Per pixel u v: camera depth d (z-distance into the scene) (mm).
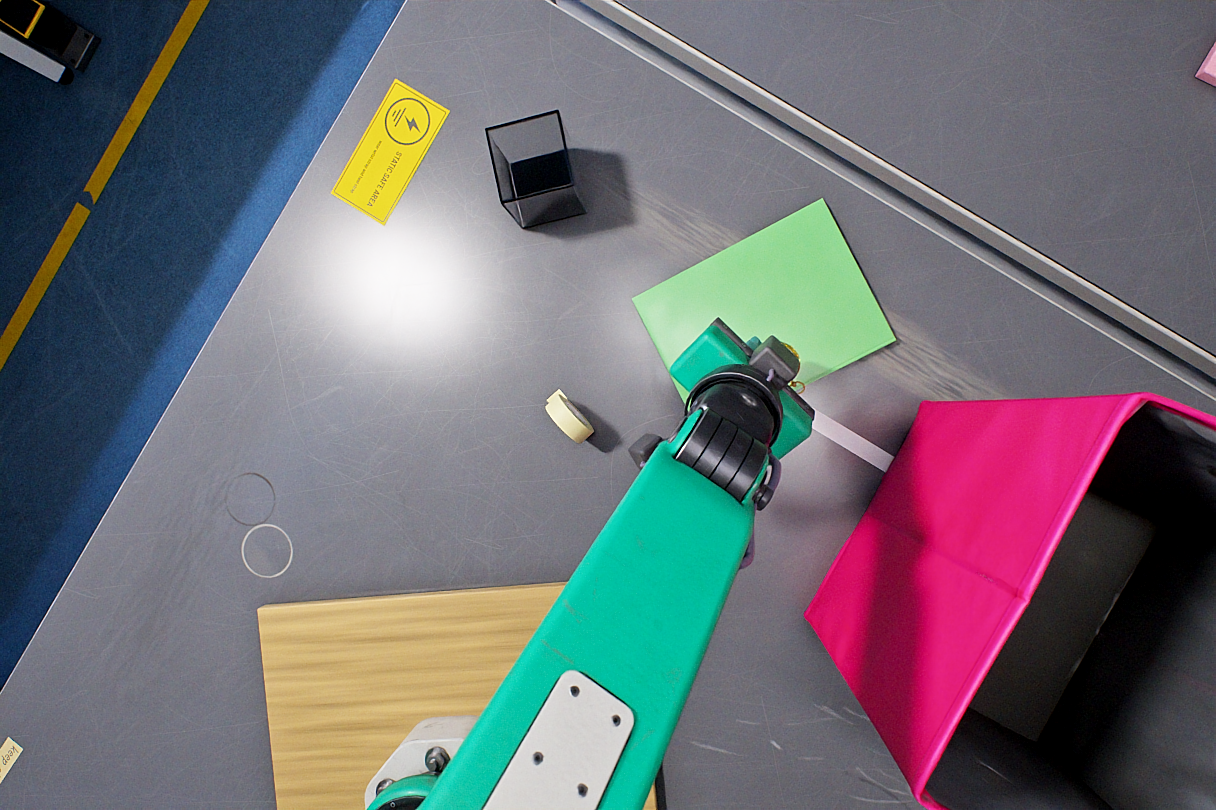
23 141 1591
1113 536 562
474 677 612
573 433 567
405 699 619
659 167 607
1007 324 581
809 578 599
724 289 593
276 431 644
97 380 1581
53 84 1583
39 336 1594
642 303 600
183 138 1554
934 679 354
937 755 320
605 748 199
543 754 191
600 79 611
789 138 715
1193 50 564
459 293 626
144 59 1561
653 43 634
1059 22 574
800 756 601
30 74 1588
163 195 1560
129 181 1568
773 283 589
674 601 244
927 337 587
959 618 361
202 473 651
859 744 596
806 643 600
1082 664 564
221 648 652
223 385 648
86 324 1582
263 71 1534
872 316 581
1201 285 566
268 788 649
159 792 659
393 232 631
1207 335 566
